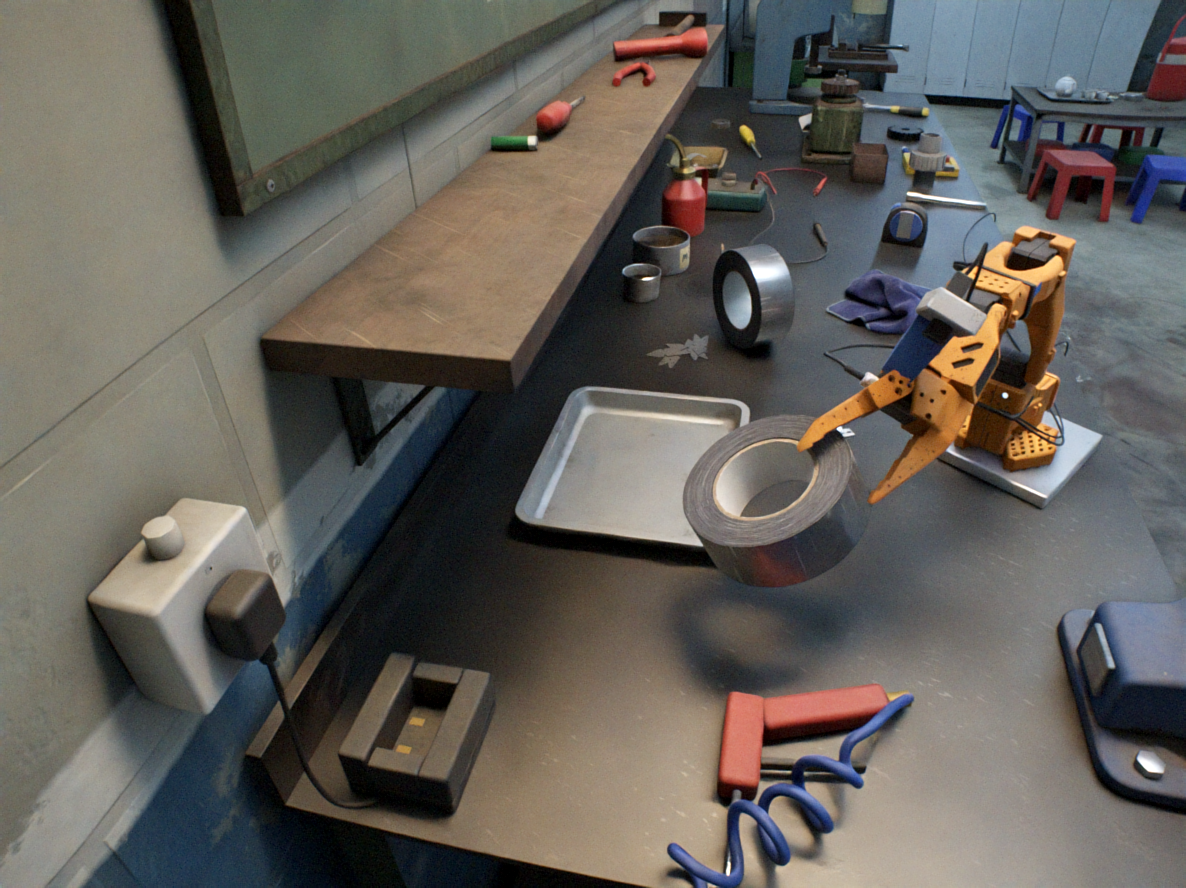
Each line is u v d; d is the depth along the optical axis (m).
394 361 0.484
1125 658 0.531
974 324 0.491
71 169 0.346
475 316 0.513
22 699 0.346
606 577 0.712
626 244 1.383
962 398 0.559
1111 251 3.530
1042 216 3.909
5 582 0.333
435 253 0.605
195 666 0.401
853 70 2.690
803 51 2.806
